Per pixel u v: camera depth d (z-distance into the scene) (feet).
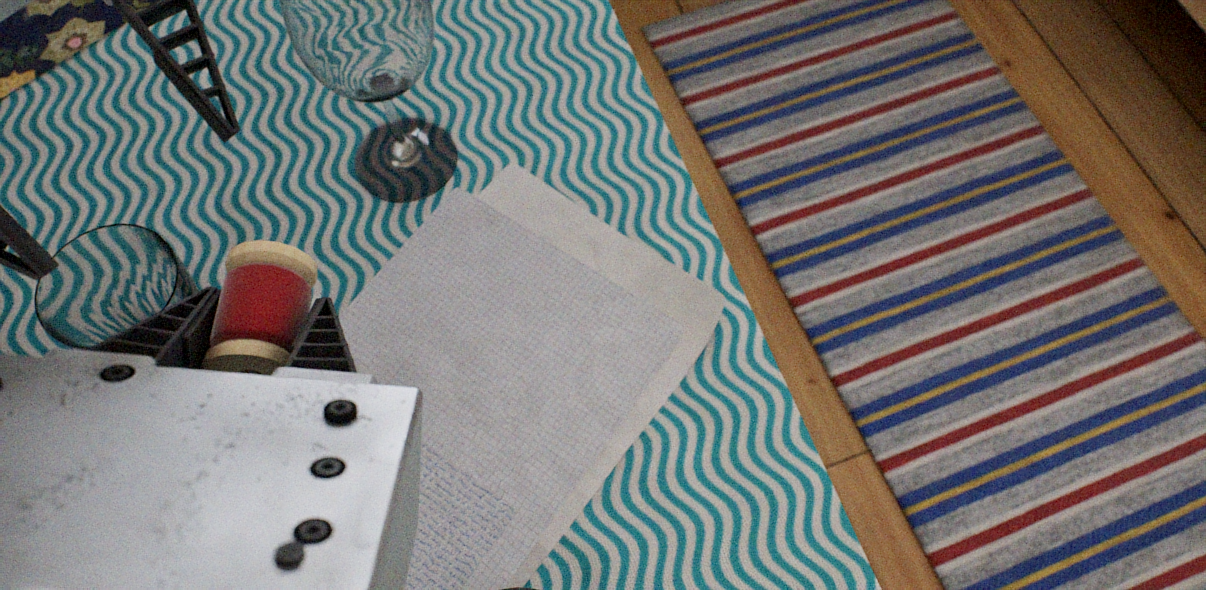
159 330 0.899
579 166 2.387
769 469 2.025
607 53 2.558
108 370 0.758
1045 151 5.454
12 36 2.576
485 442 2.047
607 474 2.016
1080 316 4.965
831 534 1.961
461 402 2.089
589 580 1.917
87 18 2.606
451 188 2.355
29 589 0.528
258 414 0.733
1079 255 5.135
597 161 2.394
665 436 2.059
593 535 1.959
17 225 0.893
